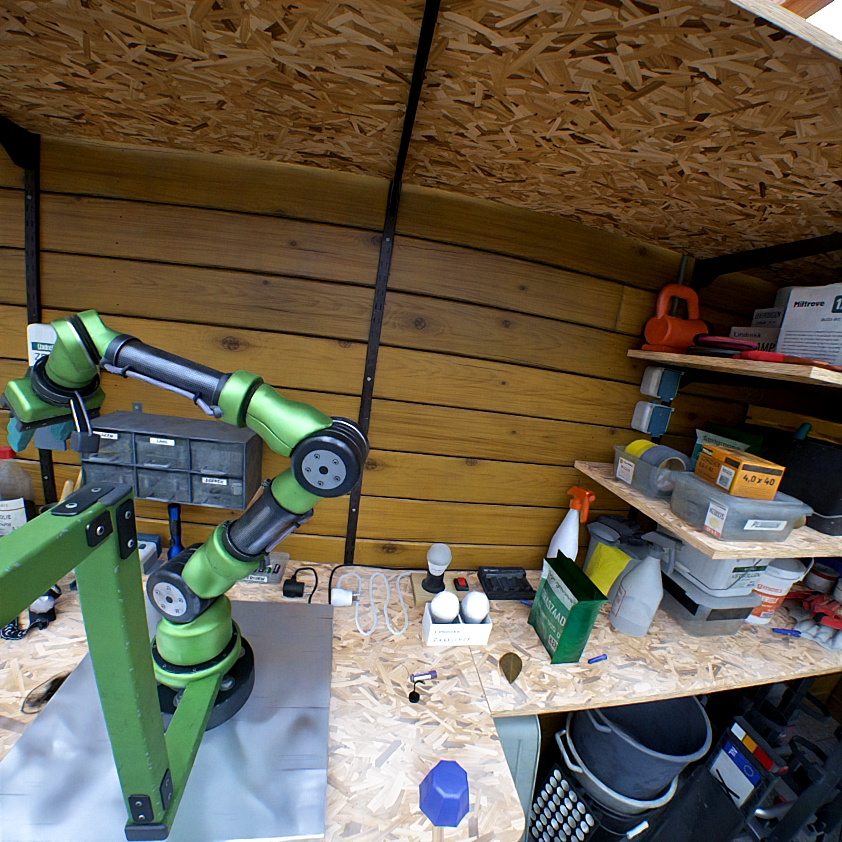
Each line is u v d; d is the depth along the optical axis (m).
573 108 0.425
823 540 0.621
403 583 0.913
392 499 0.945
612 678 0.675
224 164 0.702
